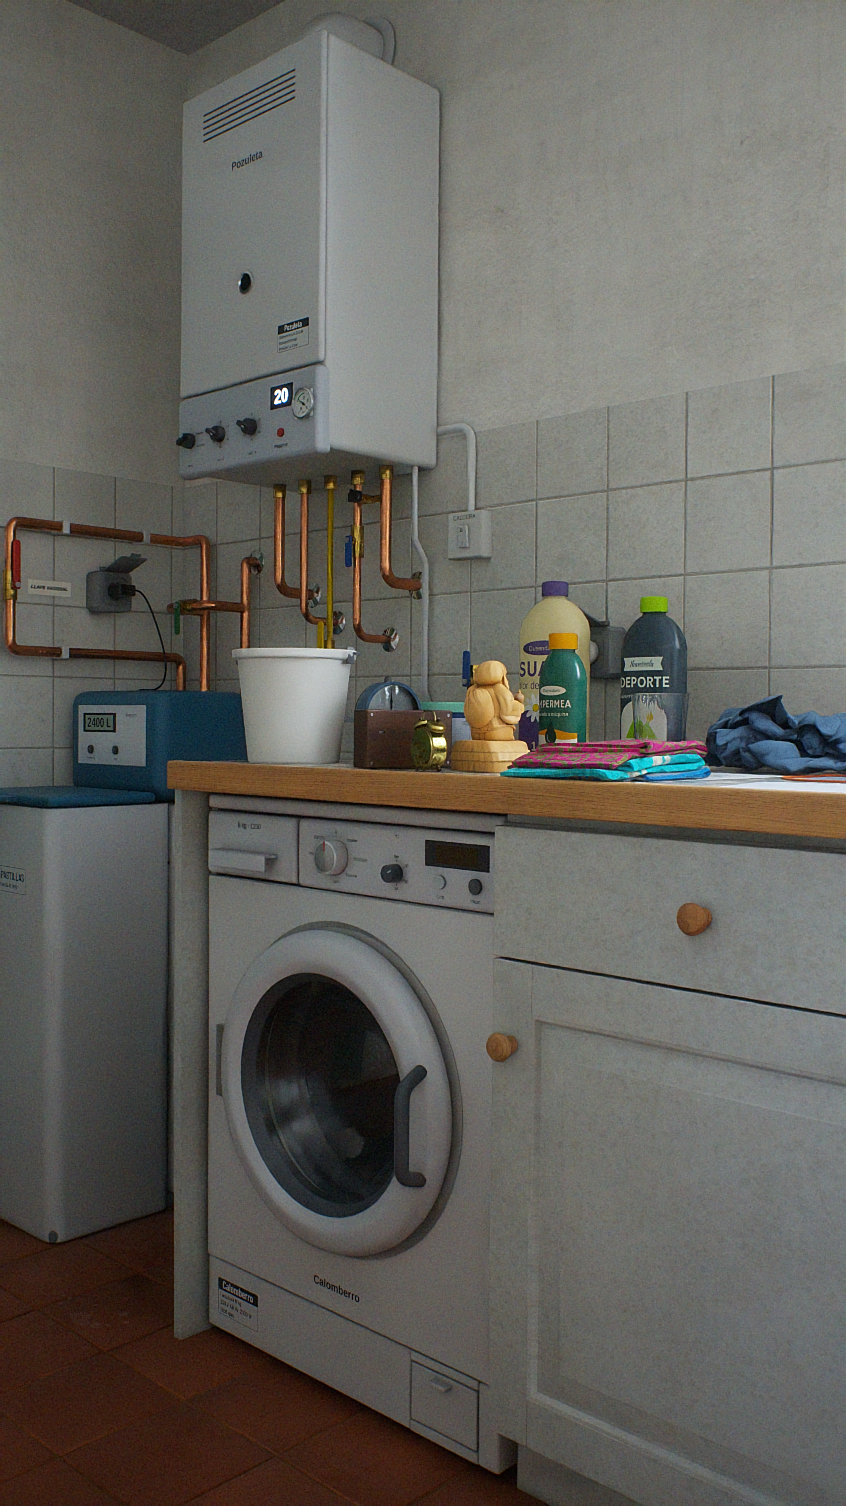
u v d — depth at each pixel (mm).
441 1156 1646
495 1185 1560
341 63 2206
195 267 2421
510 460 2290
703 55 2023
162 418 2912
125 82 2820
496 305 2319
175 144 2920
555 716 1795
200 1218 2022
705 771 1533
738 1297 1336
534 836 1514
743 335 1982
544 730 1813
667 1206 1395
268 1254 1920
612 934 1439
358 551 2420
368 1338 1778
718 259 2010
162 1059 2515
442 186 2405
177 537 2889
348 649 1946
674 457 2059
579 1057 1476
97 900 2400
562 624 1944
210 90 2386
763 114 1953
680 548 2054
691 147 2040
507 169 2298
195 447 2420
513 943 1537
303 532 2525
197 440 2415
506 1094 1547
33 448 2680
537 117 2250
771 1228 1310
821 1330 1273
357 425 2253
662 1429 1405
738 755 1732
